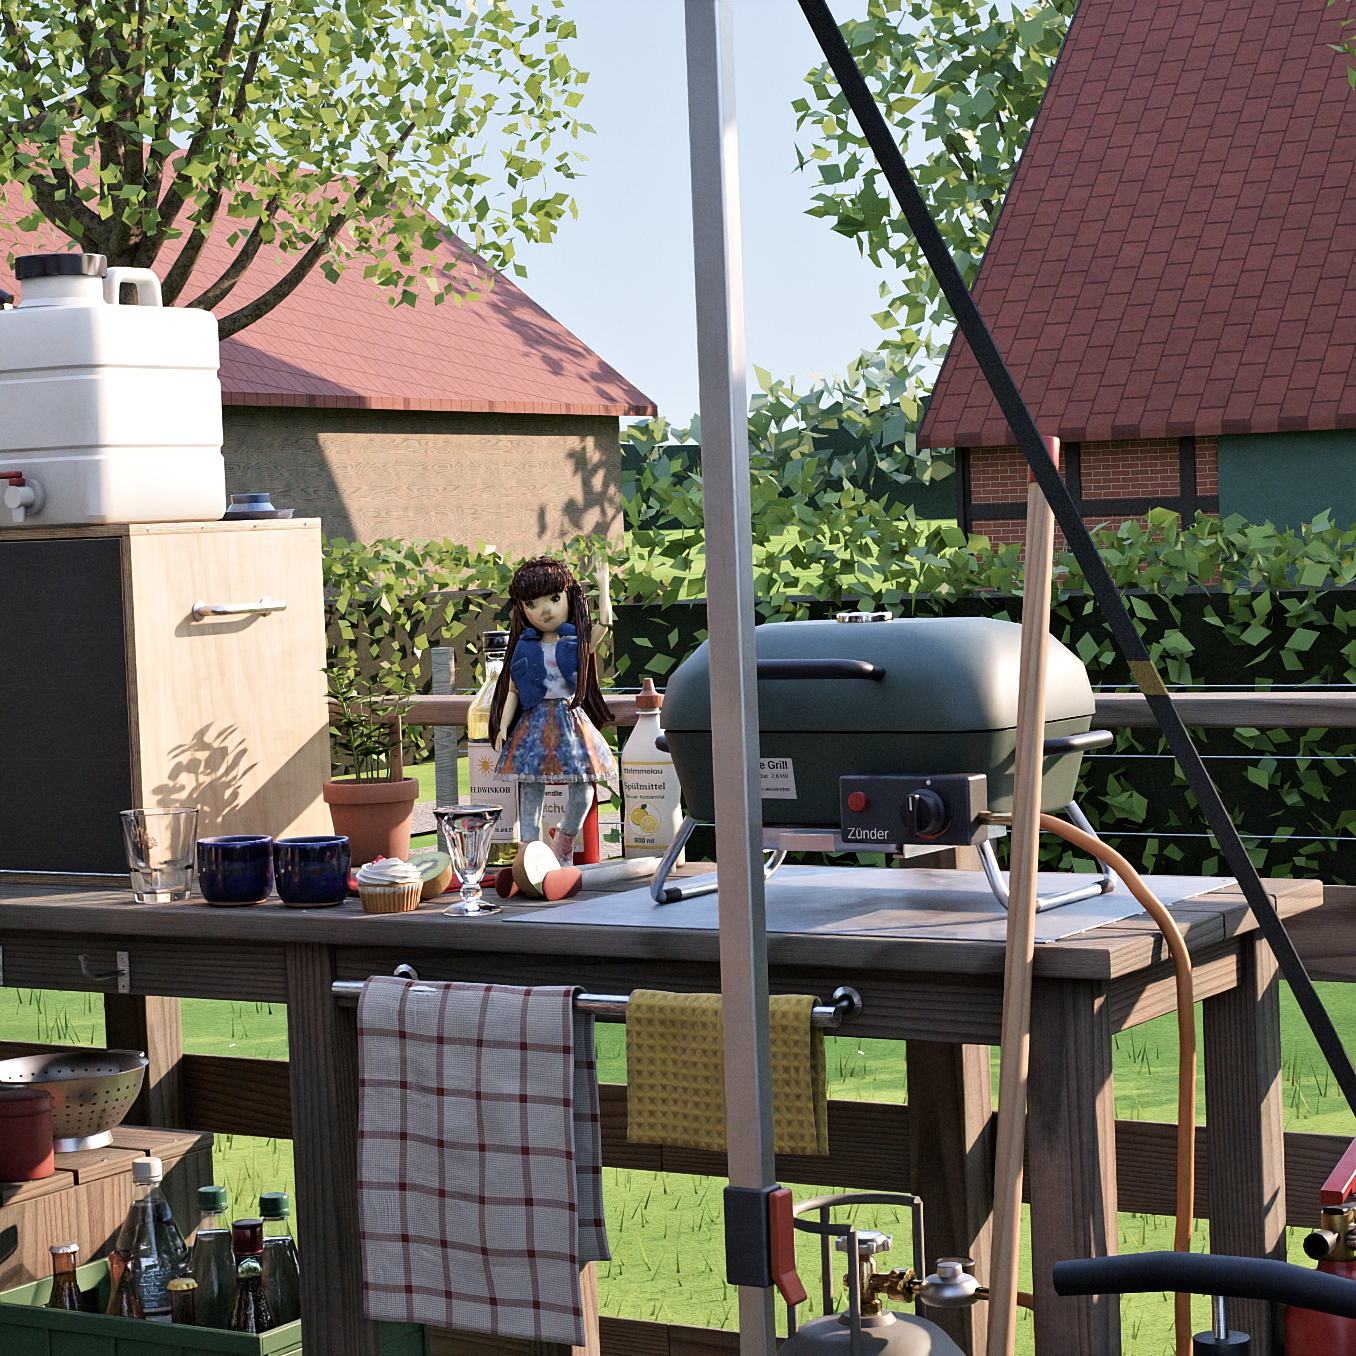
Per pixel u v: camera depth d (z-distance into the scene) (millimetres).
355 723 3706
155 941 3408
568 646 3394
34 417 3595
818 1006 2905
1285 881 3232
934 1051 3518
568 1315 3055
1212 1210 3236
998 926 2961
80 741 3606
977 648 3041
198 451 3708
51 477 3588
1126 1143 3482
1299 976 2806
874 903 3166
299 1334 3436
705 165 2244
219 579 3679
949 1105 3513
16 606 3643
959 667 3017
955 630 3072
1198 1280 2339
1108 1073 2889
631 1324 3830
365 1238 3164
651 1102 2991
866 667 3017
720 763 2268
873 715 3042
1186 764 2717
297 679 3799
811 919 3062
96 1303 3814
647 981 3090
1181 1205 2900
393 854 3711
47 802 3638
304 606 3811
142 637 3566
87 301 3616
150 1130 4022
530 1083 3060
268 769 3752
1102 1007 2879
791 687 3092
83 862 3615
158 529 3590
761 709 3106
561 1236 3056
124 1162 3858
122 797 3579
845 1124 3661
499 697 3438
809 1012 2899
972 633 3064
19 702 3650
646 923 3079
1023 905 2819
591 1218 3072
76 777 3613
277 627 3768
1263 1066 3208
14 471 3580
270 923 3277
